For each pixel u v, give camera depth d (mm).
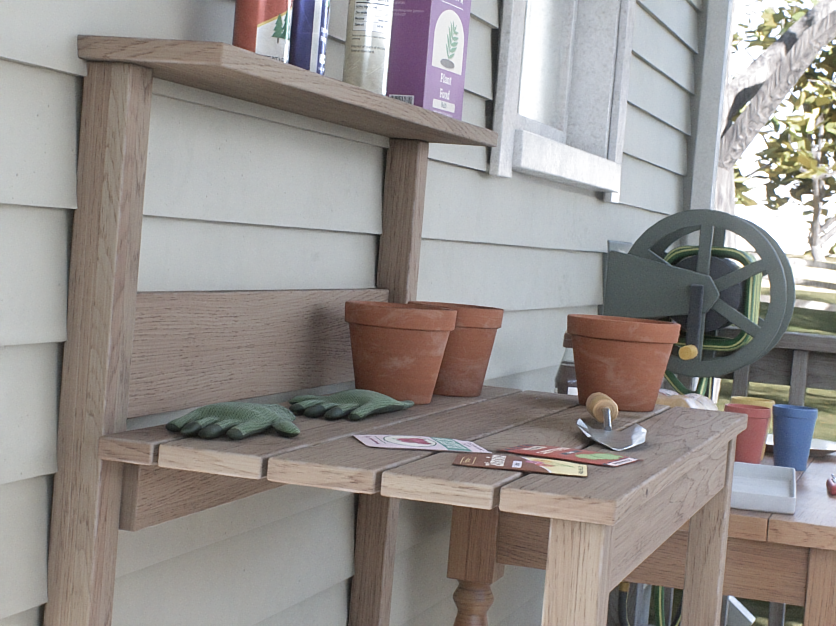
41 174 1422
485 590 2514
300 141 1993
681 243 4801
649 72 4133
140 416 1597
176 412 1719
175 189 1668
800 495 2593
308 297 1988
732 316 3737
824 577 2349
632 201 4021
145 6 1585
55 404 1487
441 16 2132
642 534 1559
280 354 1920
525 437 1714
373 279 2277
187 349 1682
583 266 3590
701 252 3755
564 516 1341
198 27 1696
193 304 1686
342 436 1606
